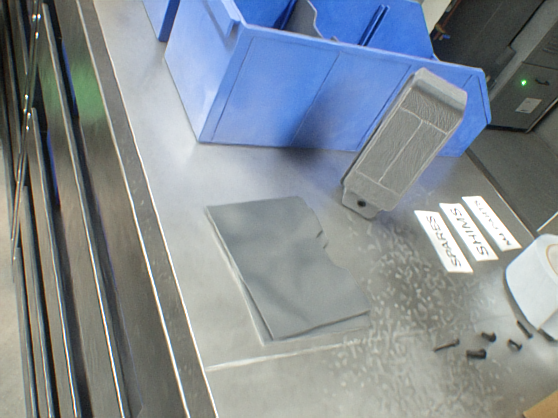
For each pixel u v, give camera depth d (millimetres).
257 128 523
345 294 441
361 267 480
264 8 581
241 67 457
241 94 481
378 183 496
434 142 454
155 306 372
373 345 423
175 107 533
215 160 502
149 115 509
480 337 479
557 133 3369
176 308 375
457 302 500
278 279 424
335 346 408
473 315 496
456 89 449
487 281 540
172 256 405
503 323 505
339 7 616
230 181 490
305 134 555
